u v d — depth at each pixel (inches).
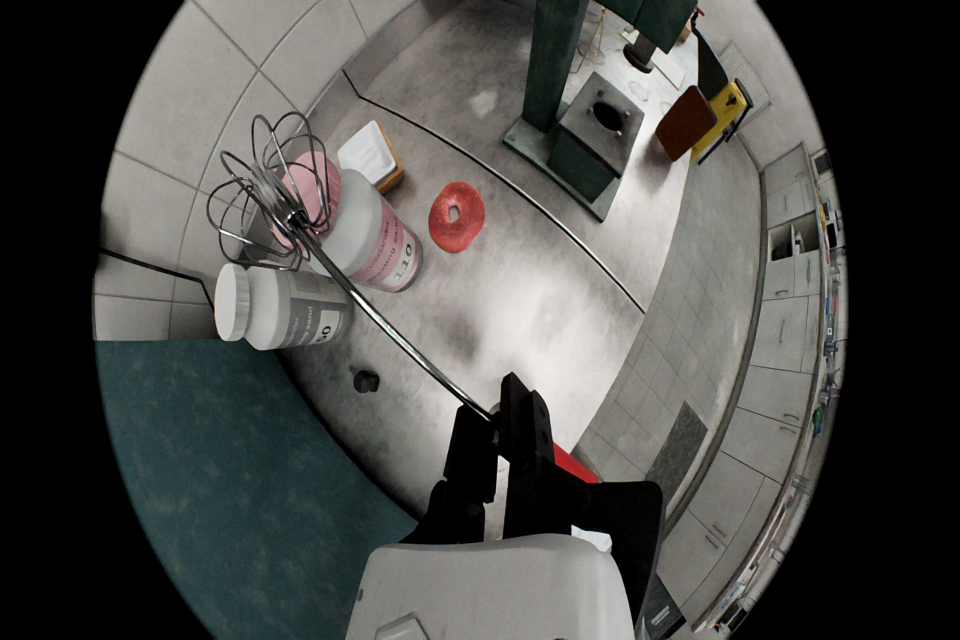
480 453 4.20
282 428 9.94
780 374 19.05
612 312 12.34
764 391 23.93
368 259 7.84
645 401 42.92
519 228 13.11
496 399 12.74
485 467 4.07
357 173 7.04
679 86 12.14
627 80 12.86
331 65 10.96
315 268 7.02
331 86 11.96
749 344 36.89
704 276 42.25
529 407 3.66
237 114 6.80
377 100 14.67
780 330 22.52
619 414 43.53
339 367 13.73
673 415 41.56
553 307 12.71
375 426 13.31
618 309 12.31
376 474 13.14
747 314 38.81
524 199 13.17
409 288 13.52
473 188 12.72
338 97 13.19
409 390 13.22
